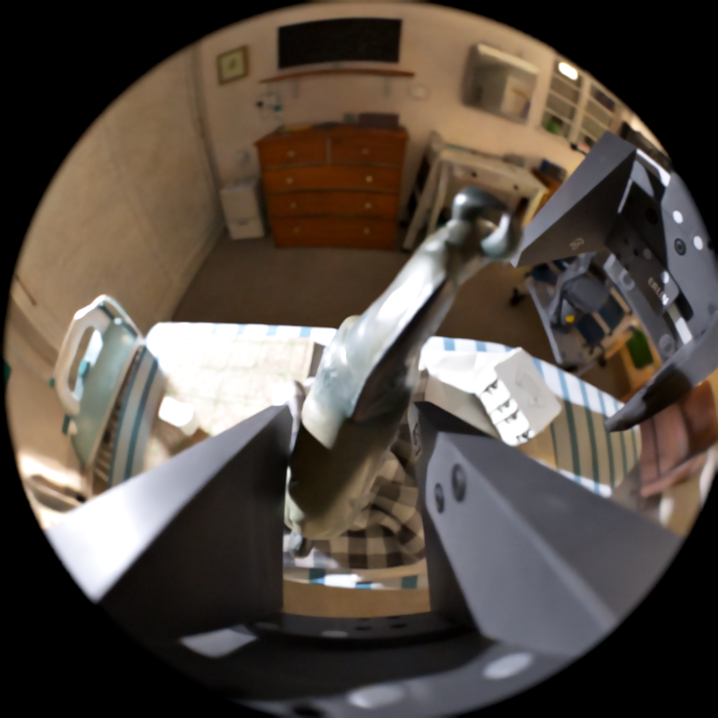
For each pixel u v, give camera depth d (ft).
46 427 1.838
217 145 4.117
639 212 0.179
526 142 3.681
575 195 0.213
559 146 3.382
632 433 0.948
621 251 0.259
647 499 2.728
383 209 4.825
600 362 4.498
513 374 0.877
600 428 0.978
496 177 3.846
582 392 1.082
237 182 4.861
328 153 3.760
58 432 2.213
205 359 1.083
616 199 0.200
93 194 1.537
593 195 0.199
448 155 3.743
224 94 2.796
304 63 2.272
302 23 1.203
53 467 1.793
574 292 0.970
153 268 3.785
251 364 1.081
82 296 2.050
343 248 5.779
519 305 5.200
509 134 3.650
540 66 1.481
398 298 0.168
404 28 1.551
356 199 4.642
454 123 3.781
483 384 0.956
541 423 0.786
